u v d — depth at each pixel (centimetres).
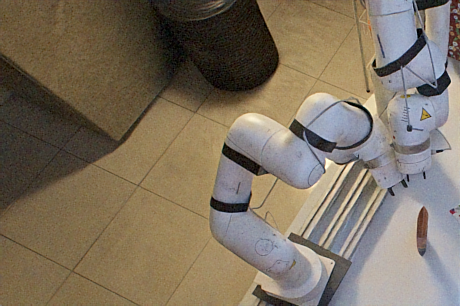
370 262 107.1
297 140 65.1
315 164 67.1
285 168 65.9
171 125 206.4
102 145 201.2
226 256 185.0
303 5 235.7
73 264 181.2
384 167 90.3
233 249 76.3
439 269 107.2
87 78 171.4
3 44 140.5
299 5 235.6
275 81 217.6
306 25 231.0
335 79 219.4
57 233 185.6
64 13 153.7
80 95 171.6
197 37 177.1
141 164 198.6
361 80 219.8
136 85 193.9
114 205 191.1
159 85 205.8
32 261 181.0
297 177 66.1
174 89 213.5
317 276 94.2
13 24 140.7
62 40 156.8
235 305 177.9
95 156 199.1
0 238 183.9
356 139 75.6
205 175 197.9
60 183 193.7
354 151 81.2
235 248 75.9
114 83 183.3
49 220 187.5
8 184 192.6
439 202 113.6
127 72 186.9
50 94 167.1
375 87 95.4
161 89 213.2
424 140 81.8
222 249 186.0
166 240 186.5
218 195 73.3
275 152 65.9
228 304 178.0
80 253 183.0
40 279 178.5
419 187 114.9
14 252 182.0
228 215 75.8
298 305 99.0
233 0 173.1
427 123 80.0
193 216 190.8
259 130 66.9
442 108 79.9
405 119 77.5
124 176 196.1
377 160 88.6
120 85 186.4
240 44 188.5
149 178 196.3
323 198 109.4
